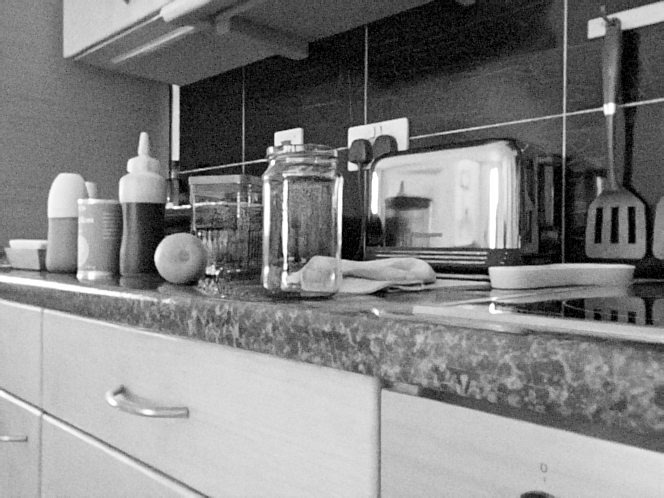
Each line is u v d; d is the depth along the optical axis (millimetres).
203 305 500
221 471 514
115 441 653
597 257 839
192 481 546
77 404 724
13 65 1388
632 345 275
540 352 293
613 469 288
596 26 856
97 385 686
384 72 1137
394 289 576
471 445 342
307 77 1288
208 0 993
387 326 362
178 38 1236
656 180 804
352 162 1154
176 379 566
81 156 1502
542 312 372
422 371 342
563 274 675
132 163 826
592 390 275
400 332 354
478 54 995
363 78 1174
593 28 859
